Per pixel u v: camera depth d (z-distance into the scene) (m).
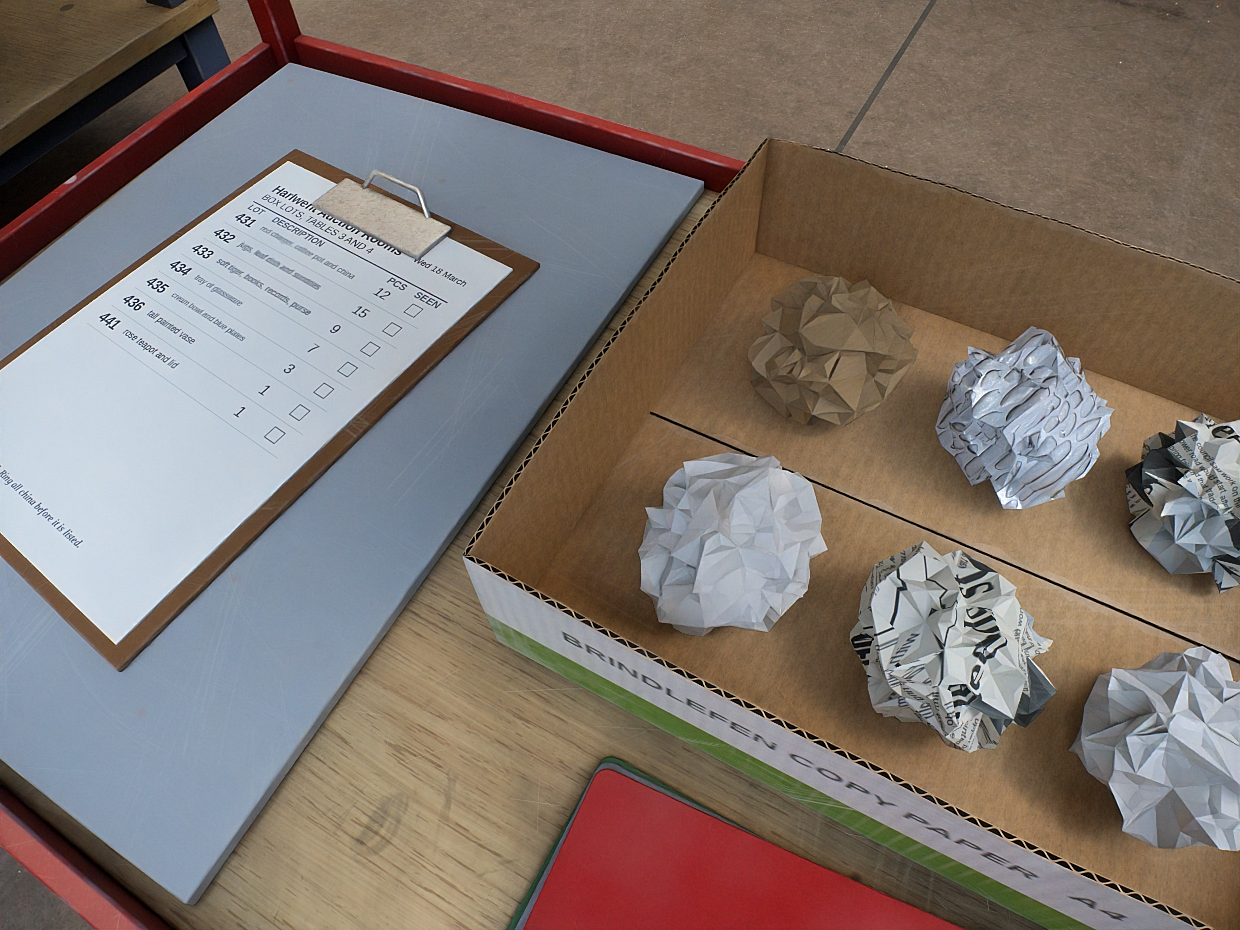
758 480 0.332
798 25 1.060
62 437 0.428
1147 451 0.384
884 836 0.305
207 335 0.468
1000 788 0.326
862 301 0.392
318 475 0.414
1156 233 0.815
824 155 0.432
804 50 1.023
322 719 0.350
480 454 0.422
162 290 0.491
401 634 0.376
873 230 0.453
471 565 0.301
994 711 0.294
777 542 0.328
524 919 0.301
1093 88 0.969
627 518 0.403
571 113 0.571
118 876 0.317
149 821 0.321
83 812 0.323
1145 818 0.291
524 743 0.346
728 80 0.986
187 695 0.352
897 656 0.309
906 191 0.425
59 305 0.495
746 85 0.978
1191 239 0.810
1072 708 0.343
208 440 0.424
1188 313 0.394
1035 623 0.365
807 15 1.075
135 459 0.419
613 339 0.357
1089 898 0.246
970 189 0.858
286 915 0.309
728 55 1.019
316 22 1.100
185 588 0.377
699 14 1.081
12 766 0.334
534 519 0.350
